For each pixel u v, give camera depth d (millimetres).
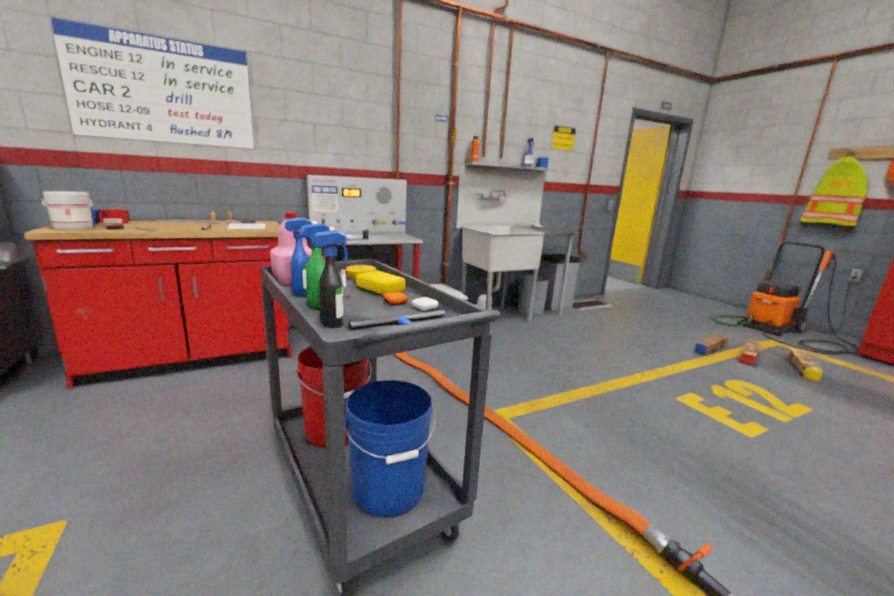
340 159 3119
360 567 1143
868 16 3609
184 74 2541
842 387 2803
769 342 3607
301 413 1857
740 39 4510
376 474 1265
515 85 3634
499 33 3428
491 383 2591
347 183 3127
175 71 2517
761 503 1691
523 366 2861
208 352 2526
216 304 2470
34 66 2237
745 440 2126
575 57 3844
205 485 1627
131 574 1256
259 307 2592
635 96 4329
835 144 3879
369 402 1461
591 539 1472
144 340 2347
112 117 2442
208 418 2066
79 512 1469
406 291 1518
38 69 2247
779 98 4239
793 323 4213
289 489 1629
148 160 2581
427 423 1307
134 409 2109
